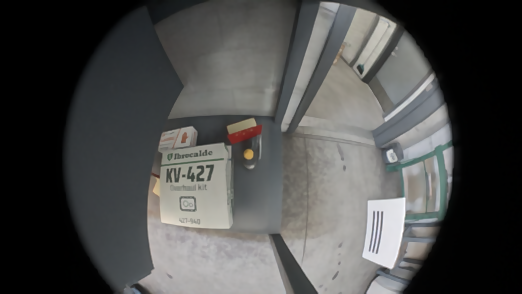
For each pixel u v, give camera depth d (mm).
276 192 526
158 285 362
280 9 134
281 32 217
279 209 502
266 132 620
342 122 933
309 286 120
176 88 240
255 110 643
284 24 186
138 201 143
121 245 61
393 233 306
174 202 358
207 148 428
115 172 93
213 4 105
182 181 385
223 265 564
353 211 680
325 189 741
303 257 588
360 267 476
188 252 574
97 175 51
